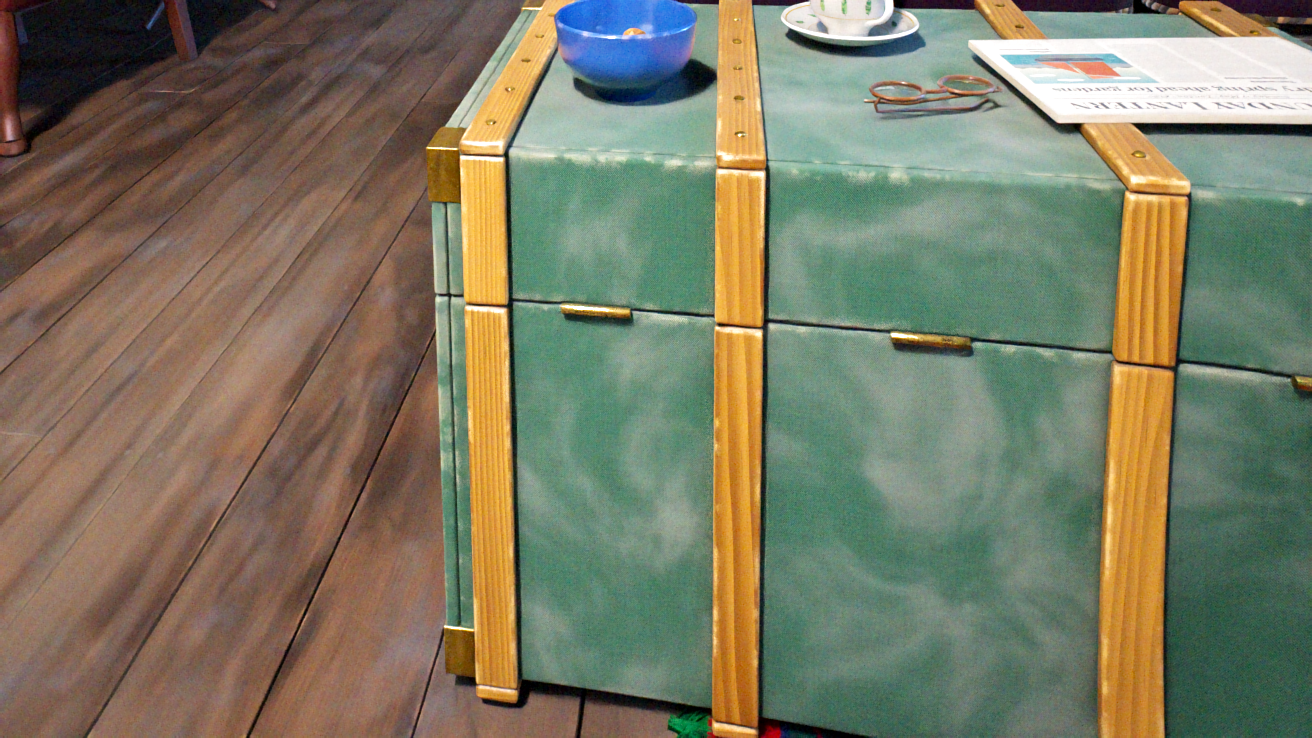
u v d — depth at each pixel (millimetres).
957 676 892
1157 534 826
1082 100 906
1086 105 894
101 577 1145
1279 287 786
